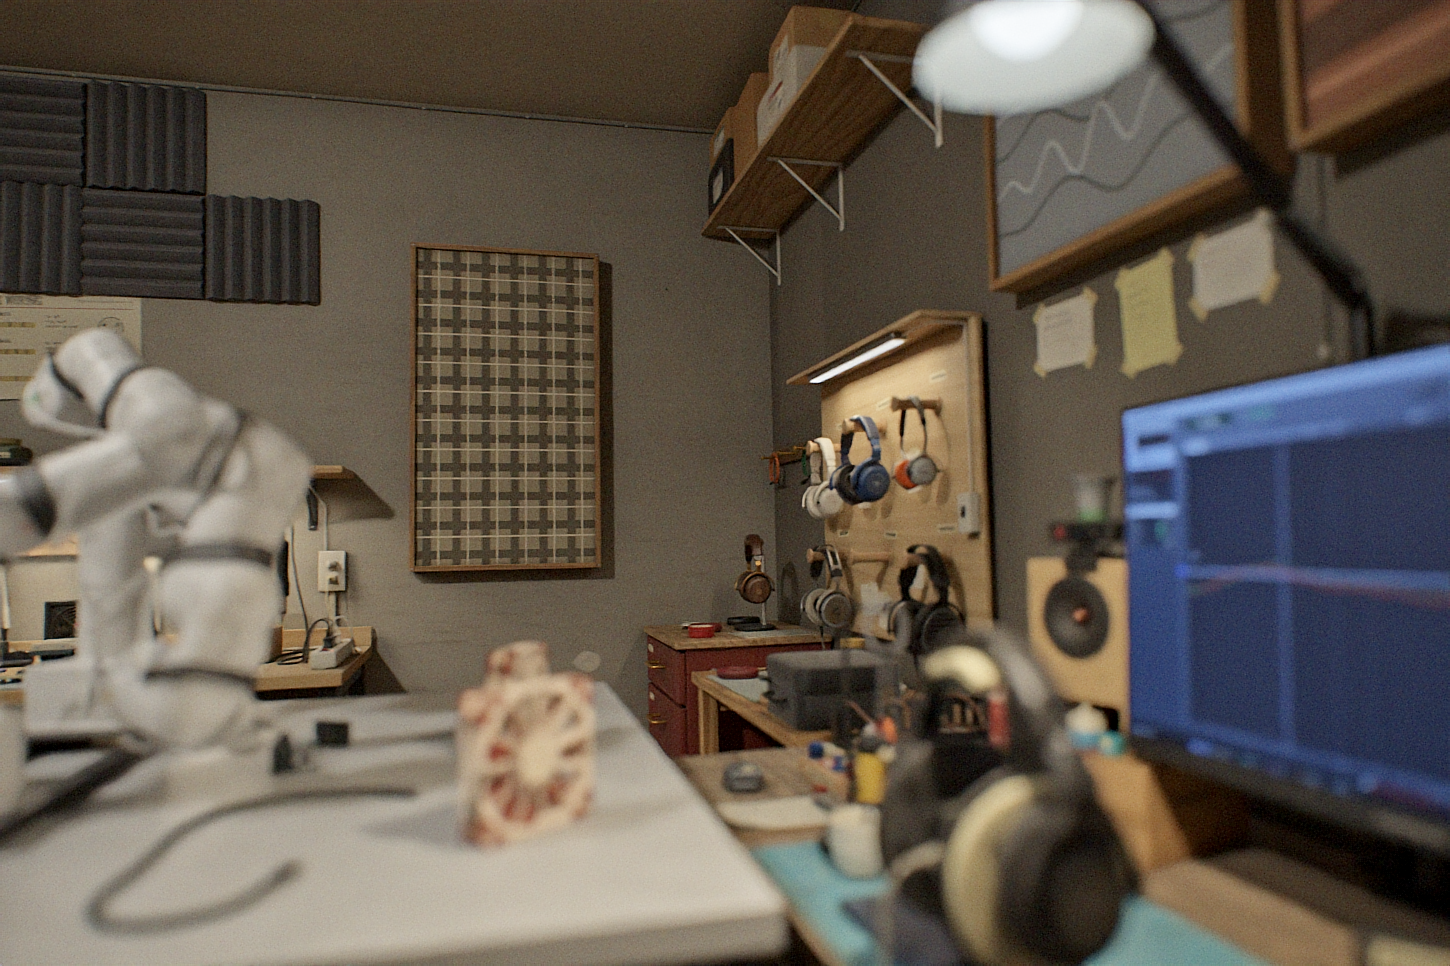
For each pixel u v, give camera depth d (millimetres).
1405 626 697
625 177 3044
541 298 2887
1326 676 760
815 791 1294
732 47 2607
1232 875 949
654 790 910
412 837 781
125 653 820
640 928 603
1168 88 1224
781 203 2799
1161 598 948
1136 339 1379
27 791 856
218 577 851
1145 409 982
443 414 2793
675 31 2518
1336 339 1058
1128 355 1397
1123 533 1038
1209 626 884
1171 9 1216
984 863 617
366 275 2823
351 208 2824
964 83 645
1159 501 956
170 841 774
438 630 2812
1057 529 1085
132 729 1141
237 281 2702
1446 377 673
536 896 645
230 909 626
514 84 2790
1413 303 970
